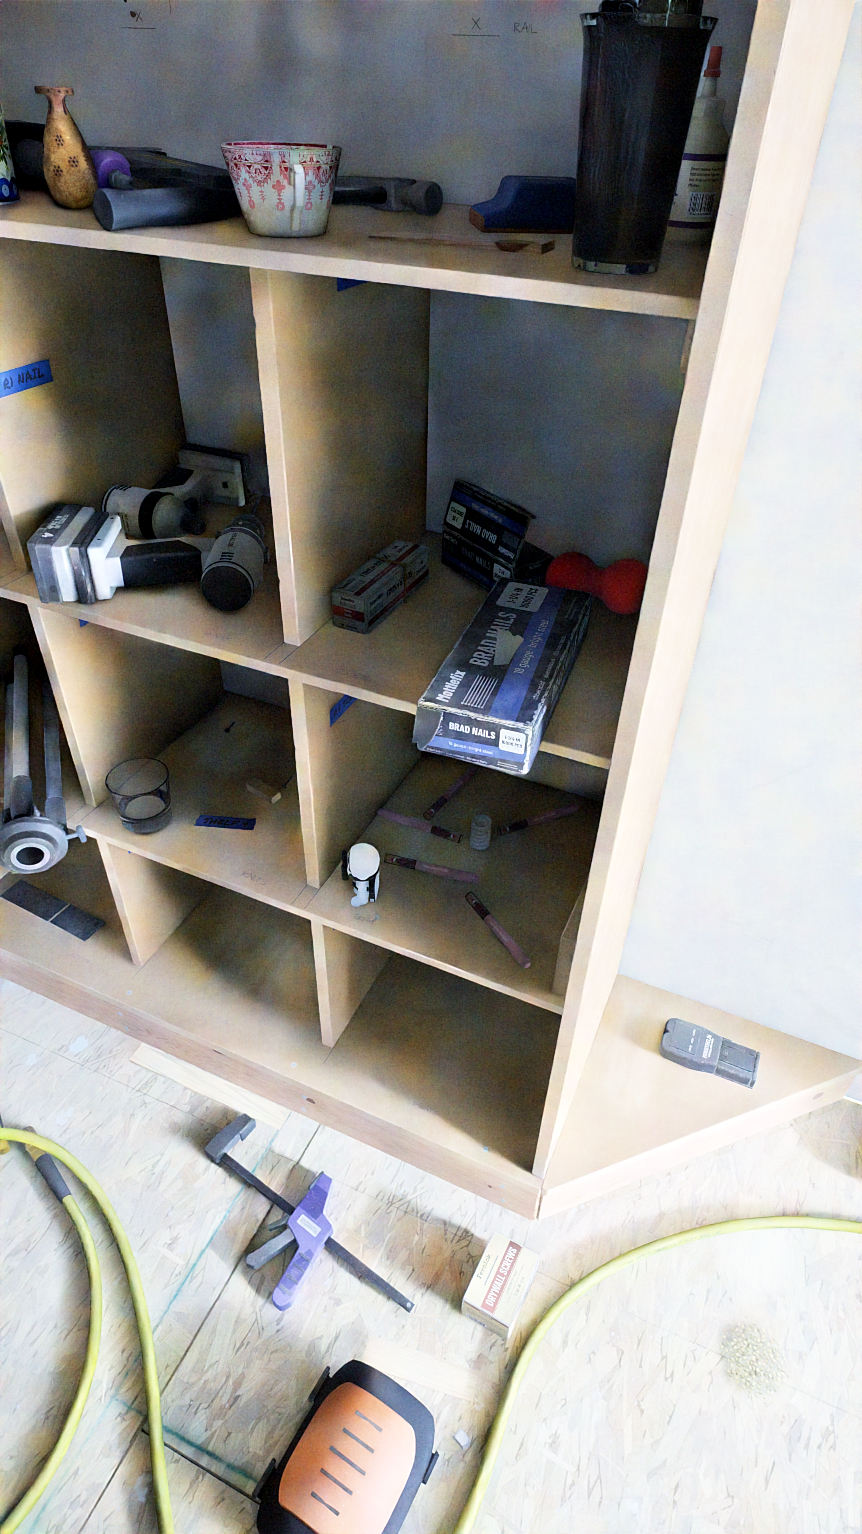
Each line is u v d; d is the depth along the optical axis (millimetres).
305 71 926
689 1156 1358
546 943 1097
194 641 928
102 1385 1111
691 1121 1306
